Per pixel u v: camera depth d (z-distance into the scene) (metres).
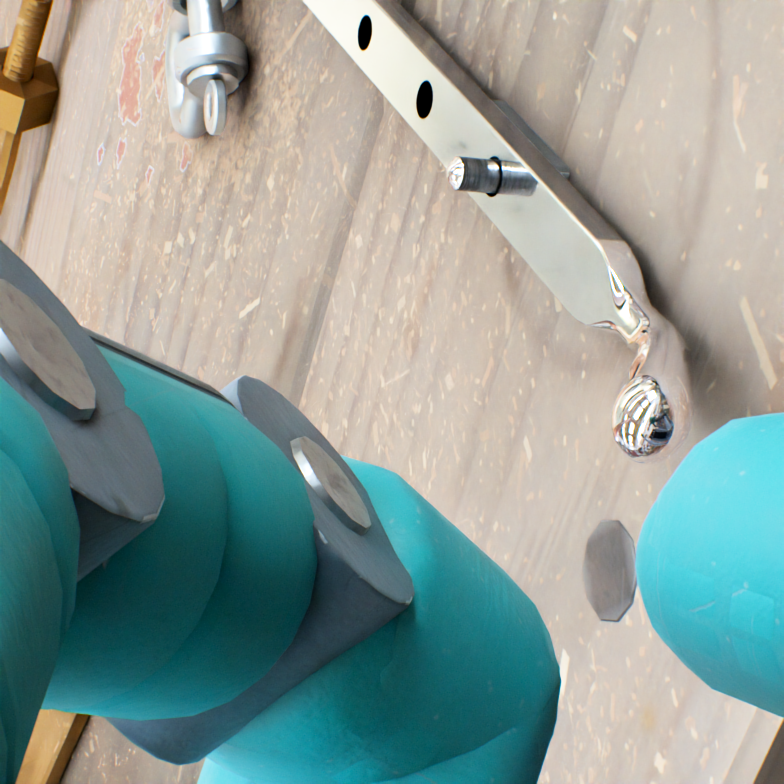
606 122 0.361
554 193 0.359
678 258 0.340
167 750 0.116
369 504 0.124
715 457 0.141
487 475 0.397
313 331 0.478
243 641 0.105
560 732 0.368
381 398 0.440
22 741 0.068
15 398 0.080
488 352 0.398
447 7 0.419
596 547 0.359
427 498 0.419
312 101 0.481
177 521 0.095
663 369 0.308
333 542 0.112
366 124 0.453
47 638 0.072
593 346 0.363
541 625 0.134
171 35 0.545
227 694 0.109
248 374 0.511
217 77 0.510
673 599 0.140
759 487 0.137
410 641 0.120
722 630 0.137
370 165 0.449
